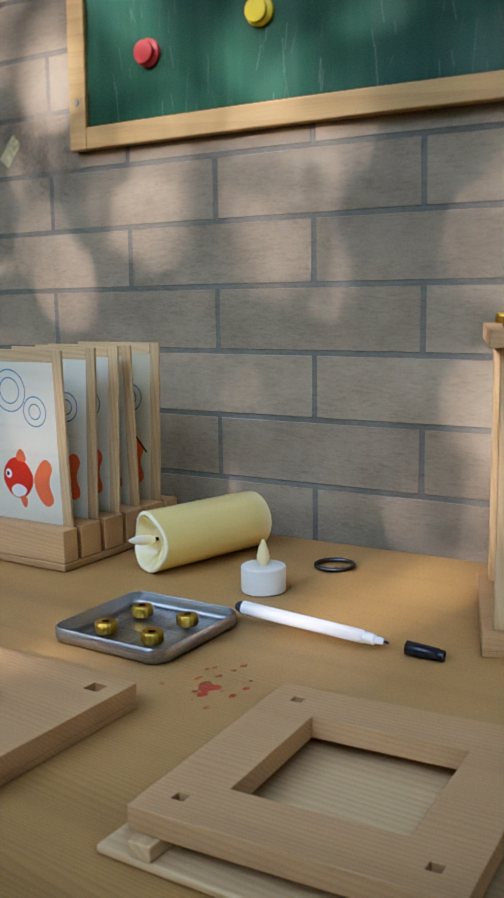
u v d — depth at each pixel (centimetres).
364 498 94.8
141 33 100.6
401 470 92.3
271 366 98.5
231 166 97.8
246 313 99.2
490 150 83.5
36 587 80.5
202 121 97.4
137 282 106.2
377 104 87.1
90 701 53.6
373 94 87.2
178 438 106.2
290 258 95.6
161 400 106.7
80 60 104.7
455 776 42.7
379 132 88.7
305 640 67.2
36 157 111.7
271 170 95.4
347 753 49.3
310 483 97.9
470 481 88.7
